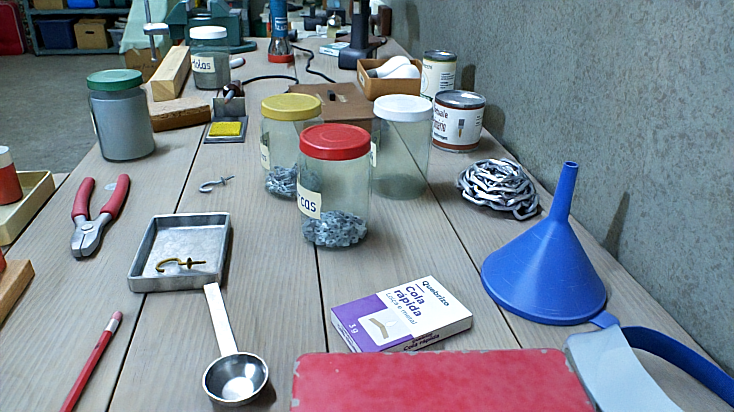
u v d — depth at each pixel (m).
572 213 0.602
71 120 3.280
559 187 0.420
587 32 0.552
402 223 0.561
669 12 0.429
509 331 0.414
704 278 0.405
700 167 0.405
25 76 4.196
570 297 0.422
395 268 0.486
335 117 0.713
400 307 0.411
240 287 0.450
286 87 1.015
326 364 0.277
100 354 0.365
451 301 0.420
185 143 0.738
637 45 0.473
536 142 0.683
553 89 0.632
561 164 0.622
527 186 0.601
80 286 0.440
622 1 0.490
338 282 0.463
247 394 0.344
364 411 0.250
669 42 0.431
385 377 0.270
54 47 4.877
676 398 0.355
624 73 0.494
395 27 1.509
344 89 0.839
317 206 0.482
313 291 0.450
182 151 0.712
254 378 0.354
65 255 0.480
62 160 2.724
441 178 0.667
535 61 0.674
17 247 0.487
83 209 0.530
